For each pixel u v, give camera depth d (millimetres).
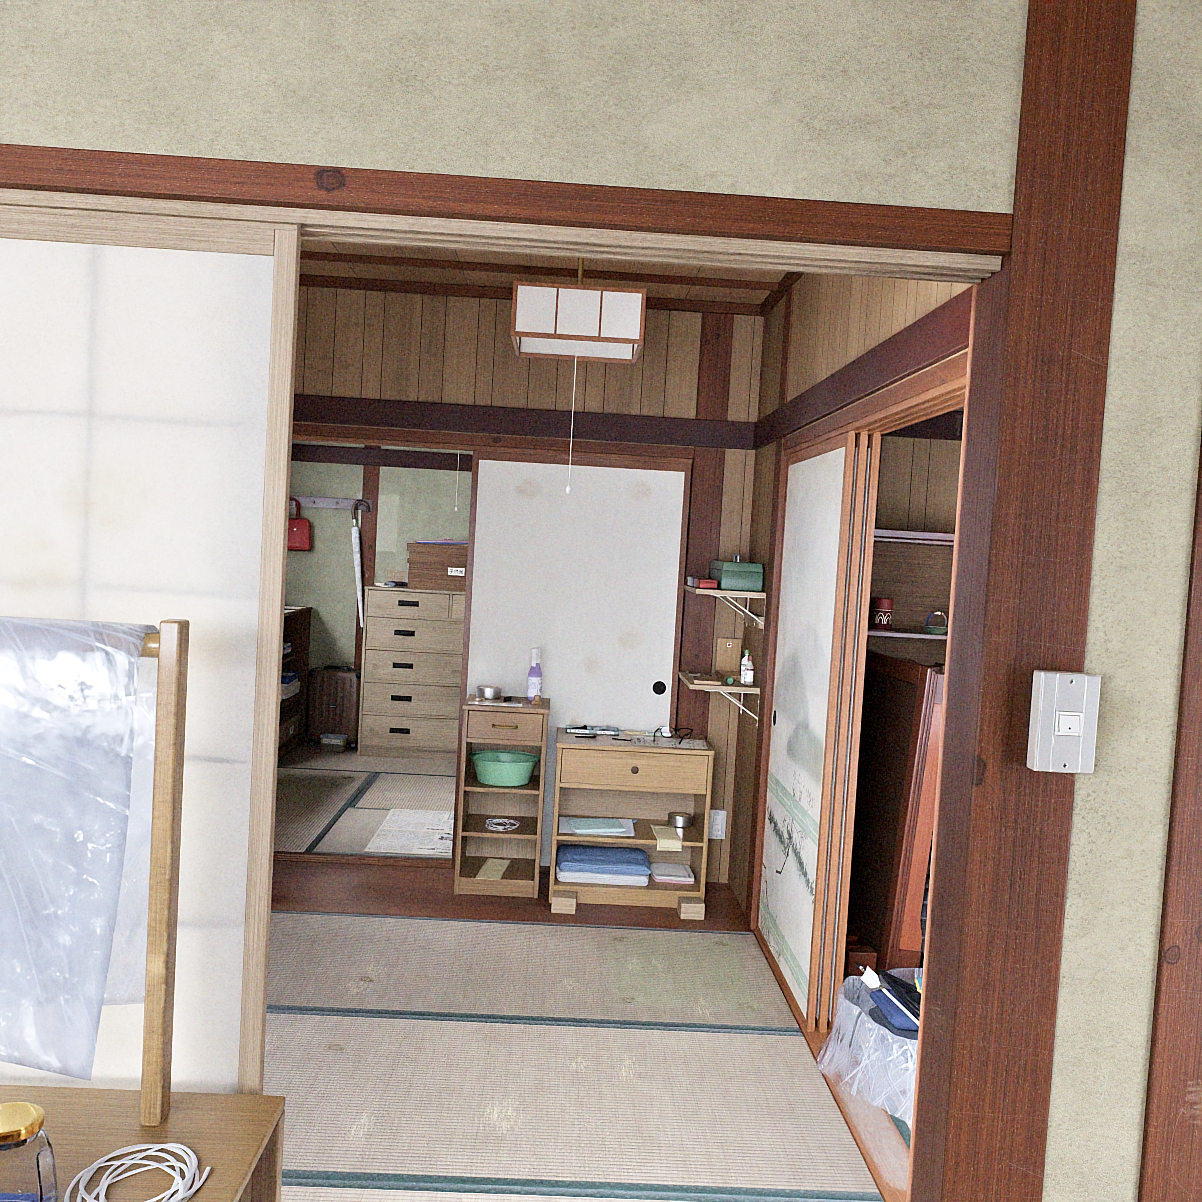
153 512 1427
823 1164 2682
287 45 1370
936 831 1557
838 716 3414
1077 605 1426
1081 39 1392
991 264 1430
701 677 4565
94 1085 1461
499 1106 2867
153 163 1368
